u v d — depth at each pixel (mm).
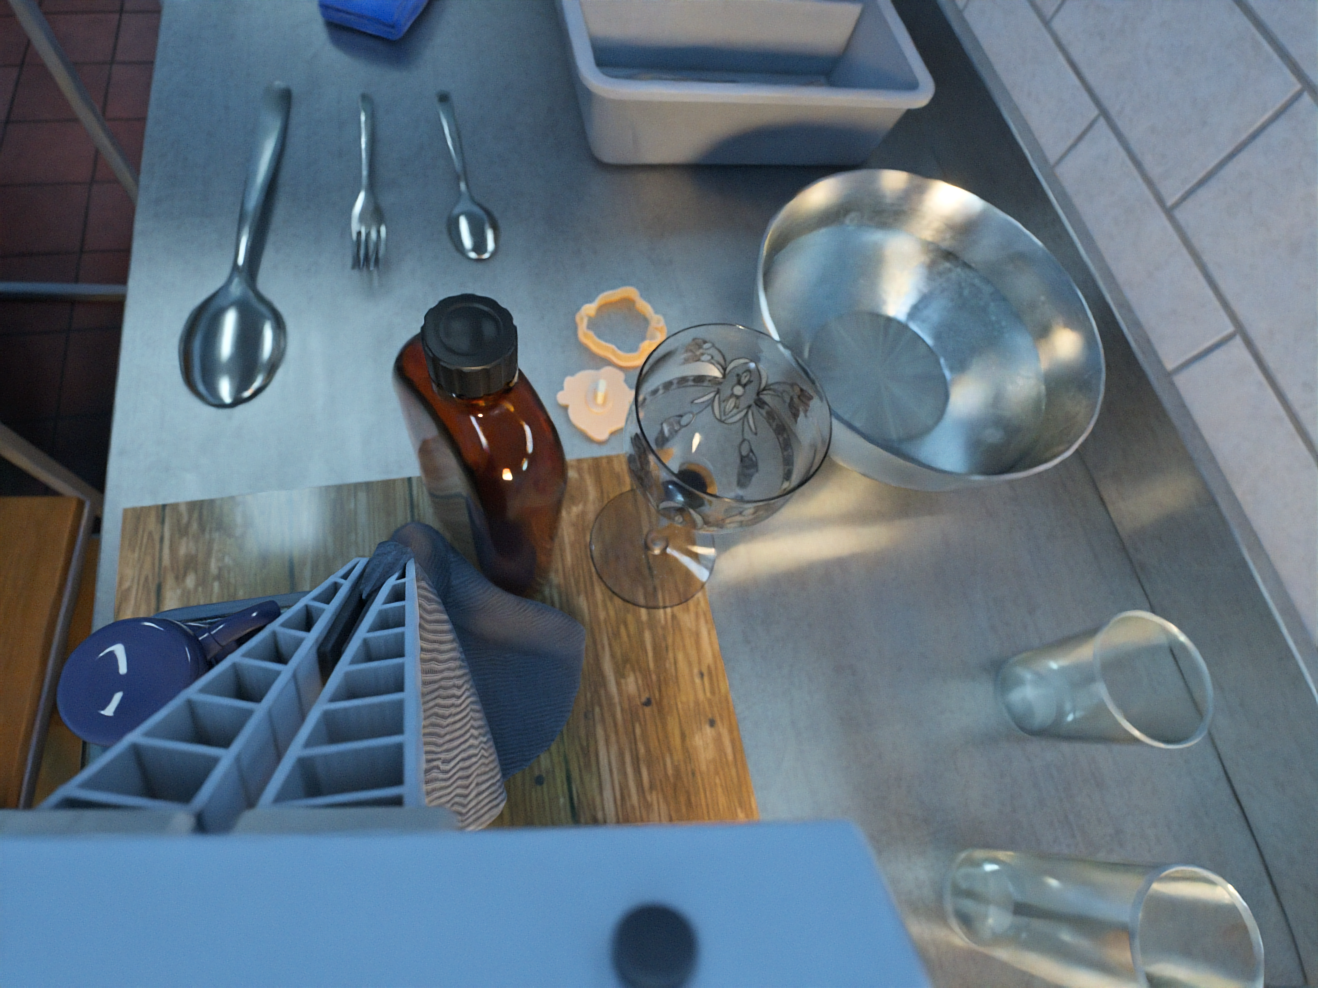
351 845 52
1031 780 411
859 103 519
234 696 104
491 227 500
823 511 461
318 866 50
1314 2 346
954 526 475
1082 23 493
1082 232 505
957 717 419
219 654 175
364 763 88
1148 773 427
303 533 393
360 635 112
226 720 94
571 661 384
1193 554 442
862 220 491
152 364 418
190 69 519
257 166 483
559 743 373
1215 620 433
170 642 153
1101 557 487
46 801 75
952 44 594
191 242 457
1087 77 495
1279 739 401
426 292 474
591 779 368
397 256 482
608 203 538
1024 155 535
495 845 53
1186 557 447
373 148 518
